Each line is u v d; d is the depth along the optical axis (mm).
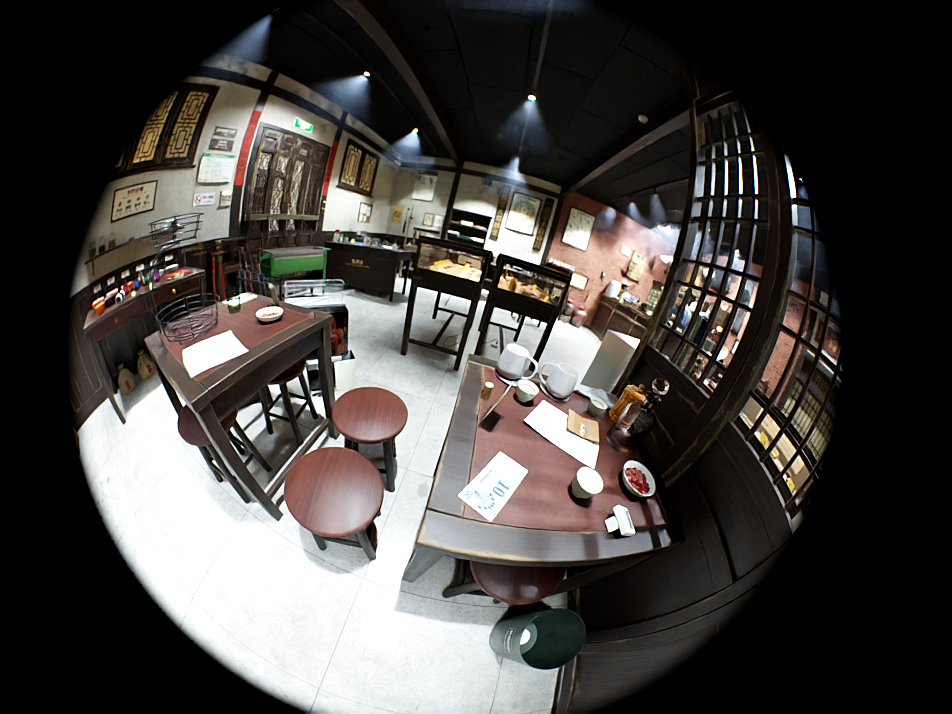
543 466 416
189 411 466
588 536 275
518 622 370
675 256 577
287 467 727
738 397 267
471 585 441
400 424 792
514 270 4485
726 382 319
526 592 345
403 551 707
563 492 362
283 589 380
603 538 268
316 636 262
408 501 928
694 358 481
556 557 243
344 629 335
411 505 914
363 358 1885
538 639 365
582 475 377
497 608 524
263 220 1796
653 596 217
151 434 485
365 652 269
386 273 3186
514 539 272
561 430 527
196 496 470
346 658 218
